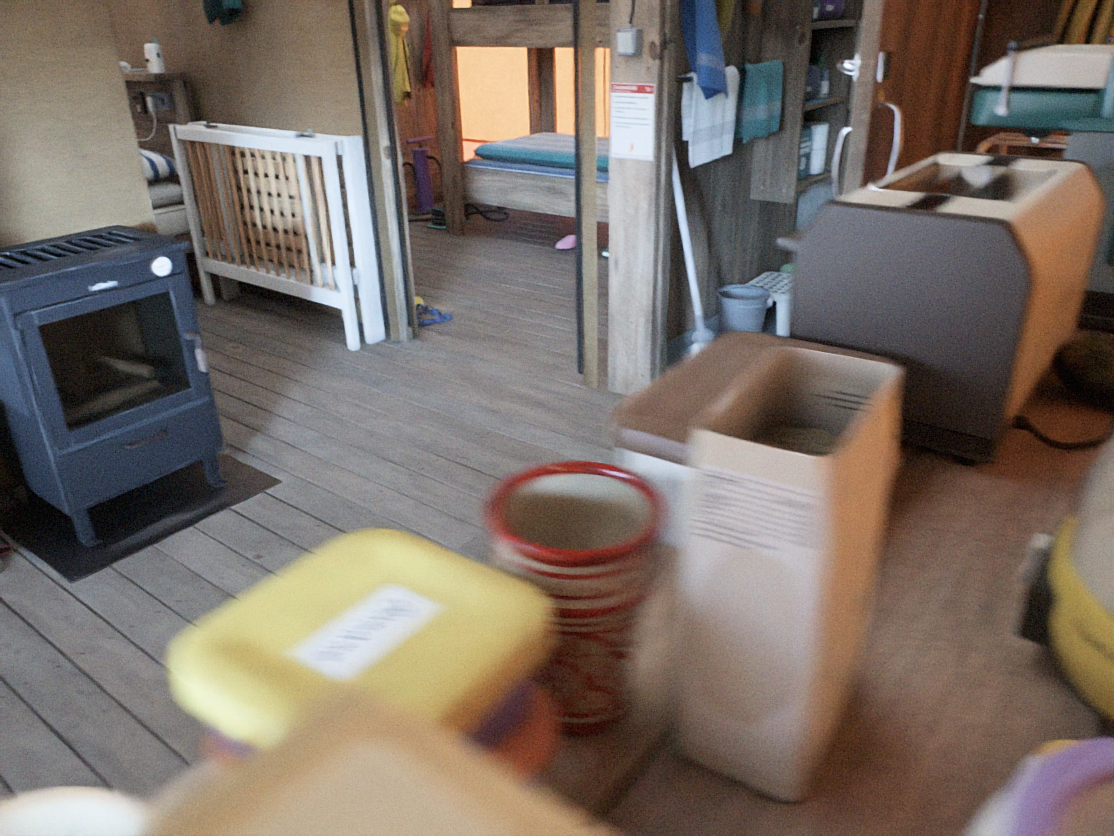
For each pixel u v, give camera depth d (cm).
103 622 192.7
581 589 36.1
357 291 350.2
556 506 42.5
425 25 553.0
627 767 39.8
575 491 42.3
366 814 14.9
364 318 345.3
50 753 158.6
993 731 41.2
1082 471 63.3
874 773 39.2
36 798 27.4
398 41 522.2
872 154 142.2
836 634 36.2
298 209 334.0
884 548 55.1
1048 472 63.3
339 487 244.7
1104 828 23.6
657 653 46.8
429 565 37.0
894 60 140.9
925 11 151.1
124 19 400.5
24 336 195.8
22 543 222.0
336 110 332.7
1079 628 40.9
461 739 31.4
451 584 36.0
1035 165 73.8
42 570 212.1
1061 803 21.9
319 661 32.1
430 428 277.7
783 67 319.4
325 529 225.0
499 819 15.1
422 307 376.0
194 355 230.2
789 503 31.8
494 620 33.9
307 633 33.6
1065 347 73.2
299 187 346.8
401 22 515.7
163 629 190.0
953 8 169.4
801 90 318.3
